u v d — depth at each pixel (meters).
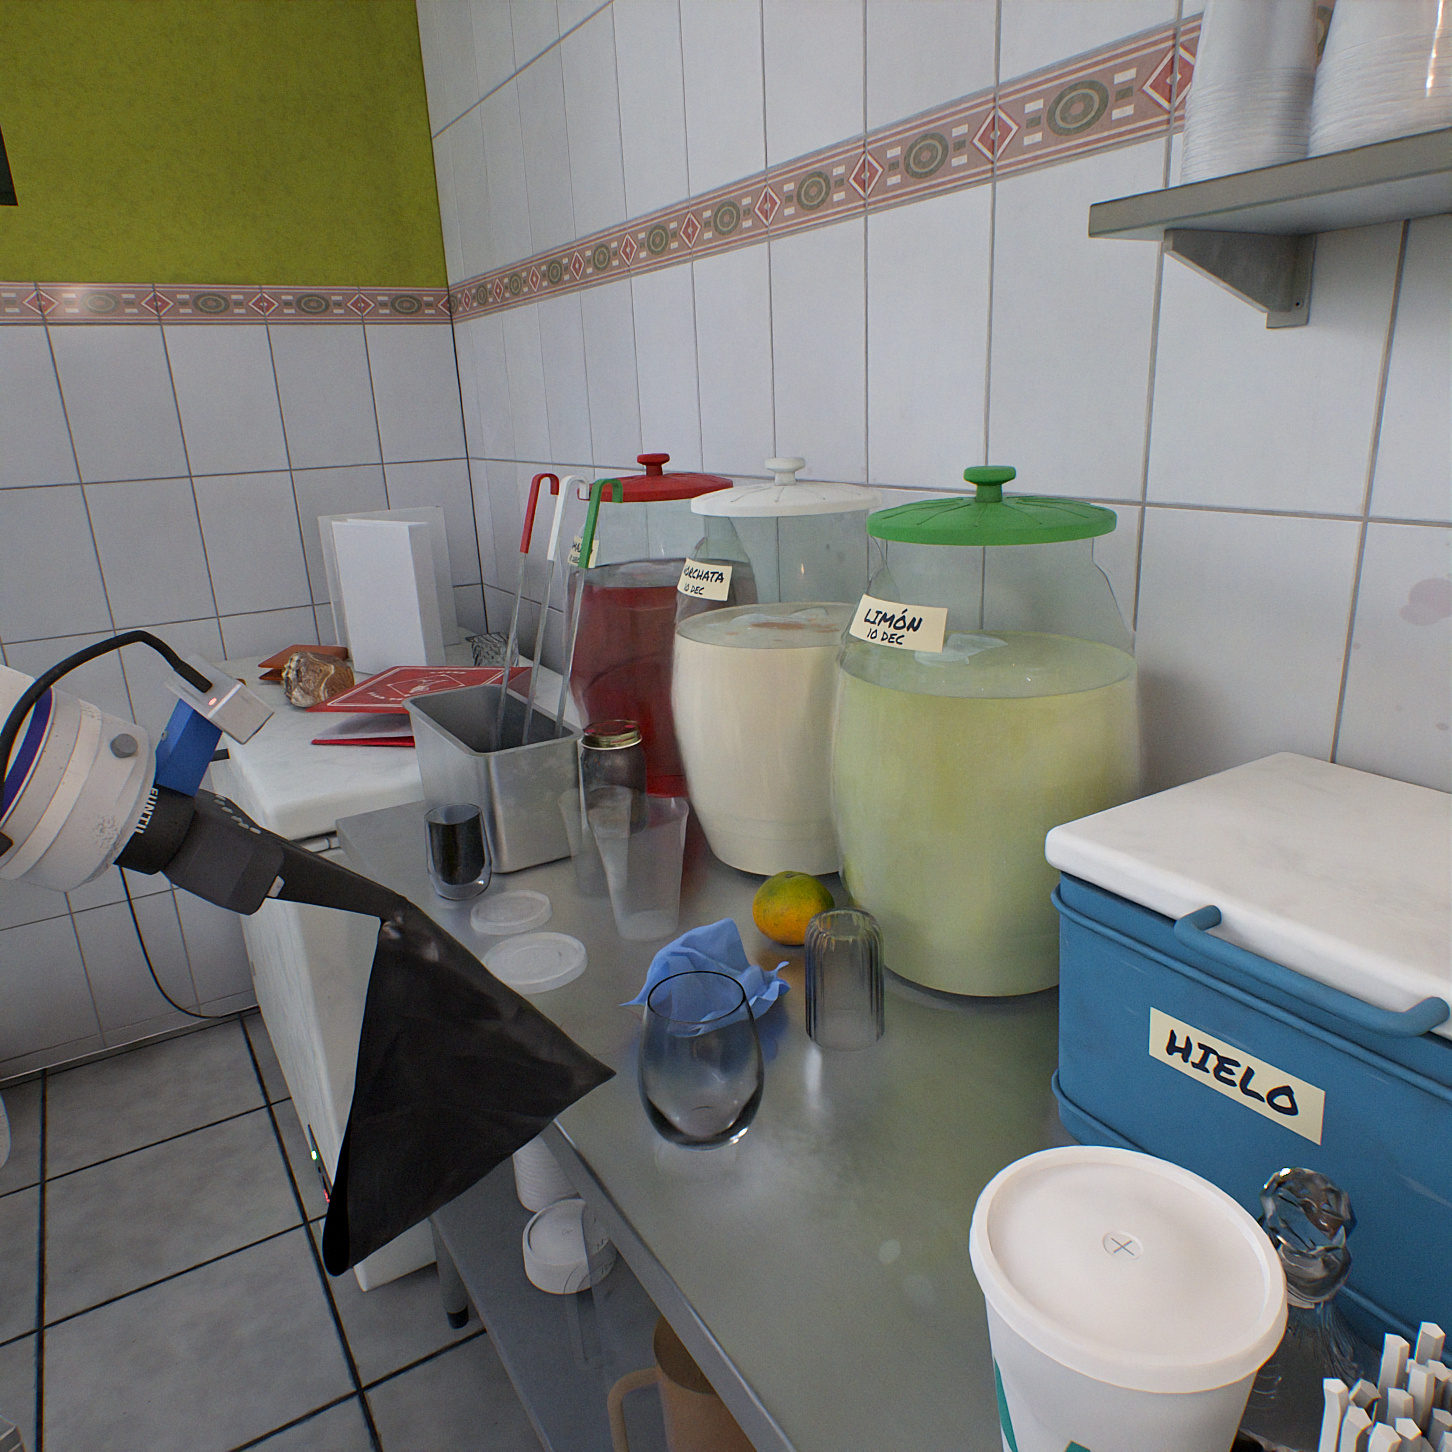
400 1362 1.588
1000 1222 0.453
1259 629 0.891
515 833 1.211
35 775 0.502
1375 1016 0.496
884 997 0.940
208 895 0.566
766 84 1.305
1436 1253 0.534
